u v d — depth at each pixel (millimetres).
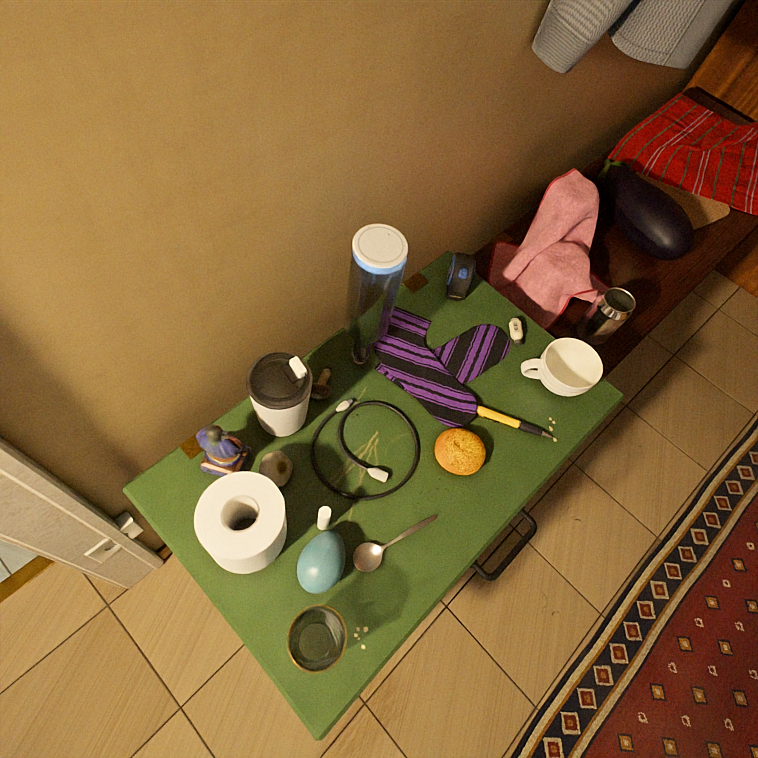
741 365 1697
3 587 1199
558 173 1391
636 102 1445
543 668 1248
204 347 762
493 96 857
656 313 1157
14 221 444
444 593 760
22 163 418
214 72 474
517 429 884
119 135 453
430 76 700
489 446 864
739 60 1503
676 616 1329
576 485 1453
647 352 1680
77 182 456
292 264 771
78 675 1145
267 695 1162
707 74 1566
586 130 1309
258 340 858
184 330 700
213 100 492
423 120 757
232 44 469
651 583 1352
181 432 897
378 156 737
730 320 1773
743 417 1613
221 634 1201
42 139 415
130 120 451
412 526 782
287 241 722
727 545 1425
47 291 512
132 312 609
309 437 835
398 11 582
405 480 815
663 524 1436
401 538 771
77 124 425
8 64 371
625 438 1535
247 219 634
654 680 1262
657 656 1285
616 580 1356
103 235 510
